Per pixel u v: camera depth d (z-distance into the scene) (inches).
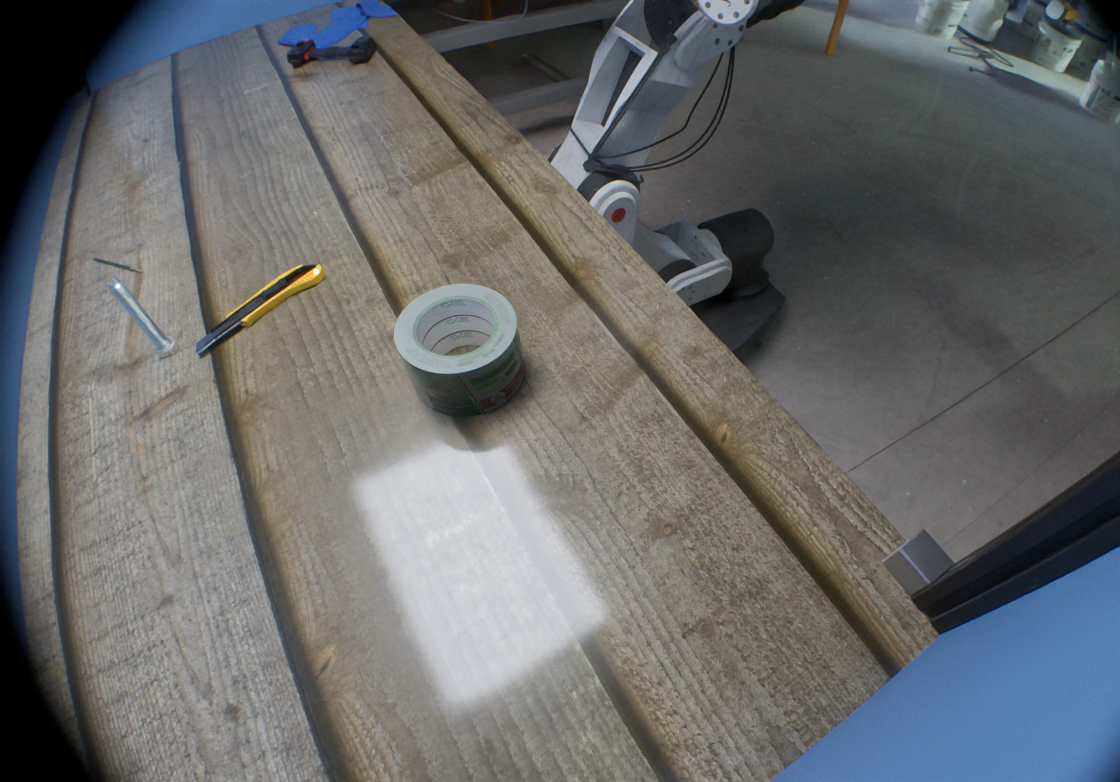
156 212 29.41
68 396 21.95
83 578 17.55
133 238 28.09
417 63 40.14
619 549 19.32
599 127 38.35
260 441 21.15
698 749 15.90
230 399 22.21
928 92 104.08
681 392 23.28
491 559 18.95
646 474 21.03
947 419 57.90
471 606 18.03
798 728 16.27
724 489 20.80
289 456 20.84
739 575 18.96
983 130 96.61
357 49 39.18
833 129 91.73
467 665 16.99
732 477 21.10
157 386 22.45
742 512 20.30
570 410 22.55
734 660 17.38
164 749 14.81
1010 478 54.02
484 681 16.75
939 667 14.07
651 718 16.35
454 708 16.27
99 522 18.81
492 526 19.62
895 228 76.47
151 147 33.66
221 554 18.51
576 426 22.13
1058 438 57.09
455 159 32.47
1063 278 72.90
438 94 37.19
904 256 73.00
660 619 18.04
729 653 17.50
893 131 93.00
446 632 17.52
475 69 99.42
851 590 18.78
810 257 71.75
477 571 18.69
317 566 18.50
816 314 65.85
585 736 16.00
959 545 49.77
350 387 22.78
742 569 19.09
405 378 23.15
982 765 7.09
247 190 30.52
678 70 33.20
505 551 19.13
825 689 16.93
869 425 57.05
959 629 16.50
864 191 81.31
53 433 20.84
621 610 18.15
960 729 8.99
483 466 20.95
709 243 51.67
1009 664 10.16
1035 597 13.11
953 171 86.79
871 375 60.87
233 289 25.86
